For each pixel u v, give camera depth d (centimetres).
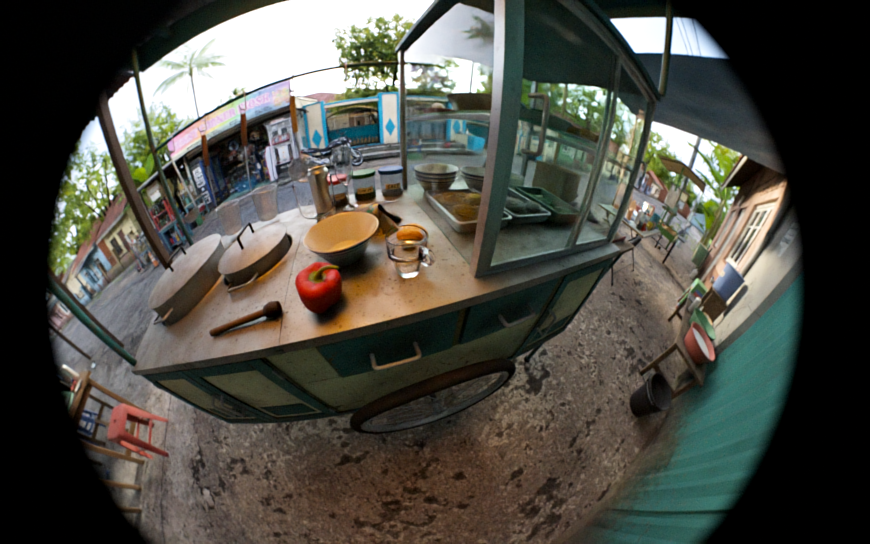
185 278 27.6
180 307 26.8
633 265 186.5
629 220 131.7
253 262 36.1
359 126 605.3
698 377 38.4
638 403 70.1
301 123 462.1
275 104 319.3
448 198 54.6
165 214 357.9
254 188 526.9
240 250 37.4
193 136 220.8
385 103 556.4
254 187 542.8
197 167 319.3
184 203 308.7
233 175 536.3
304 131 509.3
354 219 44.9
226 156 451.4
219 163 429.4
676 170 138.5
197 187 362.9
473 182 70.6
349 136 620.5
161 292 22.8
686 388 47.2
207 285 34.7
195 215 40.6
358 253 39.0
